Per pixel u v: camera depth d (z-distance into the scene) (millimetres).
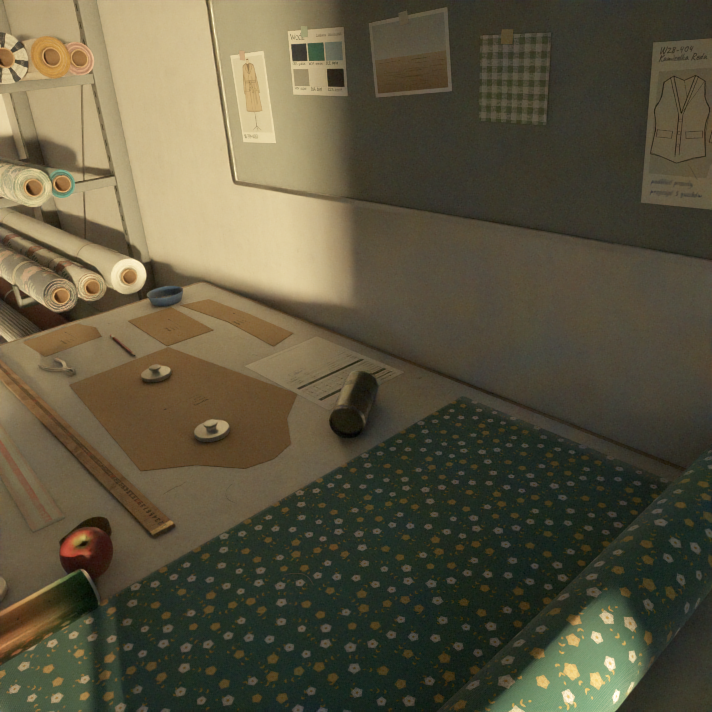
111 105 2084
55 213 2933
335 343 1549
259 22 1428
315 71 1346
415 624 786
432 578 852
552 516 942
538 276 1123
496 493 1000
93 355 1591
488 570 857
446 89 1116
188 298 1916
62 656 778
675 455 1040
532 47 972
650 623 617
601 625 601
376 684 715
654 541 688
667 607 635
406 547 908
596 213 989
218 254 1953
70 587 807
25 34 2535
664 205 907
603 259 1020
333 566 885
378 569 874
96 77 2029
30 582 897
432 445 1131
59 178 1920
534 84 990
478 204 1151
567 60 940
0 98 3016
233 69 1558
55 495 1079
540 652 576
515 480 1025
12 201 1974
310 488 1046
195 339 1634
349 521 967
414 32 1125
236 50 1525
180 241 2116
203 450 1169
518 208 1091
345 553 906
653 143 889
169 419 1279
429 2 1082
